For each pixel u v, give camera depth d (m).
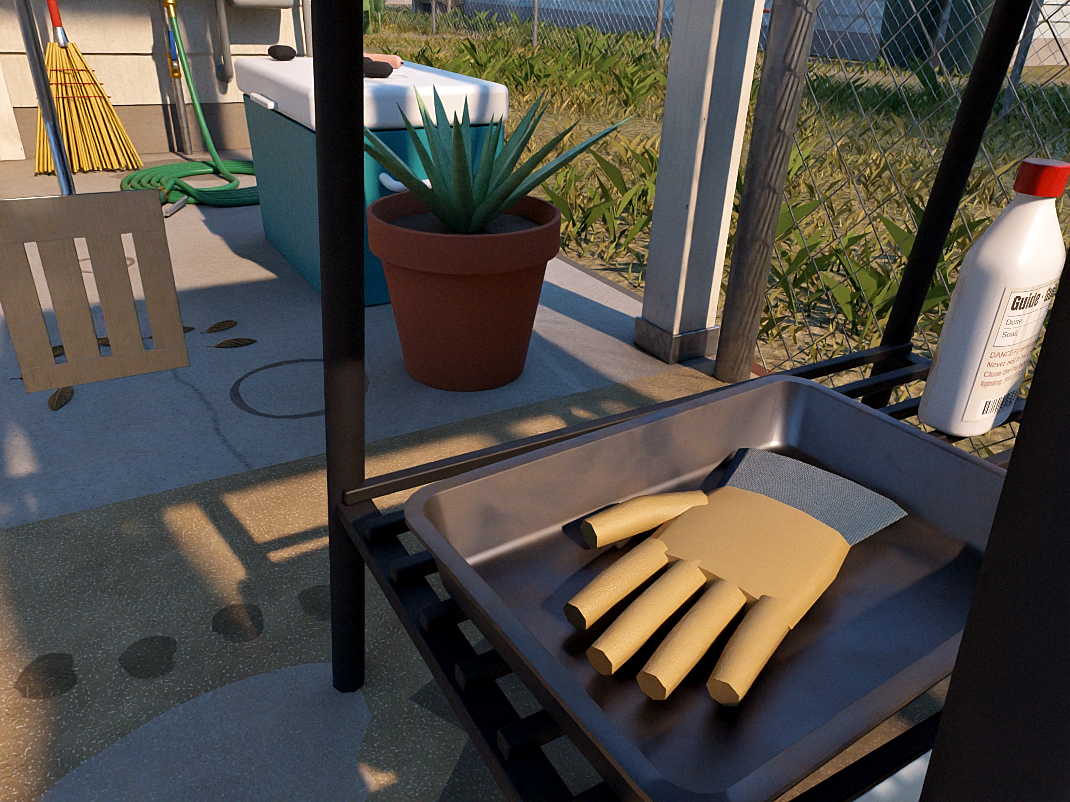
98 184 2.229
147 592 0.775
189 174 2.355
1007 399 0.664
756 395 0.607
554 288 1.606
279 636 0.729
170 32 2.448
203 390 1.157
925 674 0.354
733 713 0.397
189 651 0.710
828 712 0.400
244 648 0.715
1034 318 0.629
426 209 1.253
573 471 0.521
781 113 1.053
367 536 0.530
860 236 1.846
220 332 1.347
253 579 0.796
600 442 0.528
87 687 0.671
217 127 2.716
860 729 0.326
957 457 0.526
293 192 1.511
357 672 0.667
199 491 0.928
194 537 0.852
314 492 0.934
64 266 0.430
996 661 0.146
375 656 0.711
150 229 0.443
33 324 0.435
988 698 0.148
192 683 0.678
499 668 0.426
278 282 1.577
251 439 1.040
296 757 0.617
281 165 1.544
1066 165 0.586
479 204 1.117
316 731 0.639
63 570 0.800
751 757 0.375
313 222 1.435
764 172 1.090
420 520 0.441
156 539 0.847
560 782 0.376
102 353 1.256
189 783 0.595
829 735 0.323
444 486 0.472
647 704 0.400
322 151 0.447
